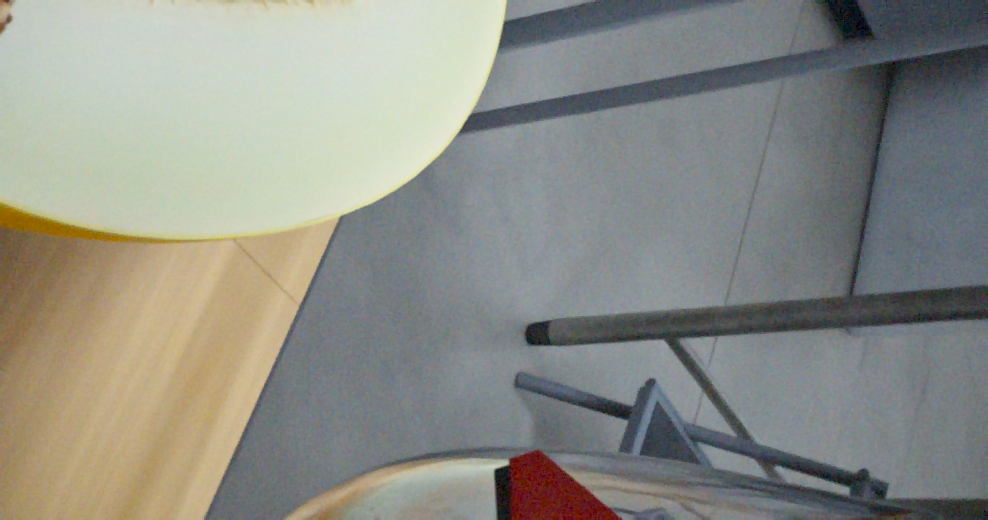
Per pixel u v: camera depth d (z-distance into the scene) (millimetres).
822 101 3080
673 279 2485
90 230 253
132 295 364
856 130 3220
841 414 3011
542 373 2140
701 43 2650
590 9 1240
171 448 370
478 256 2038
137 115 263
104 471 353
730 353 2632
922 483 3351
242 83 285
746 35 2807
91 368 352
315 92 302
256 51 289
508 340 2078
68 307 348
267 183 288
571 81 2278
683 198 2541
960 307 1742
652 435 1937
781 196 2870
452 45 342
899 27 3032
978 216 3040
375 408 1832
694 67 2619
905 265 3066
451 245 1990
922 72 3365
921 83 3347
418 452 1893
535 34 1273
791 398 2823
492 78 2105
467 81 346
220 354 387
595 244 2292
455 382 1969
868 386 3142
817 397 2922
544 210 2183
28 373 338
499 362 2055
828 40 3137
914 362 3380
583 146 2289
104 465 353
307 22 302
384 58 322
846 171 3152
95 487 350
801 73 1641
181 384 375
